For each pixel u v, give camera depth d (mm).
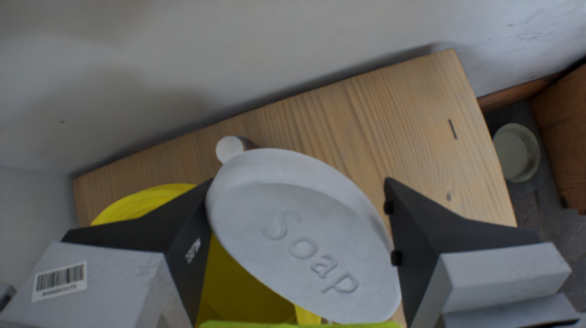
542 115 862
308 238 126
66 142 350
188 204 112
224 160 294
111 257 78
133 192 420
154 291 74
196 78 316
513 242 82
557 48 527
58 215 419
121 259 78
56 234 403
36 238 364
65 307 63
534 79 763
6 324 59
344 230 123
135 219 100
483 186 347
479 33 383
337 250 126
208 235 123
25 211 358
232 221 117
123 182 424
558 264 70
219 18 235
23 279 321
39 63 201
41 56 195
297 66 357
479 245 83
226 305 375
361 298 131
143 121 373
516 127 877
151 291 72
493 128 934
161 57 260
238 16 240
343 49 345
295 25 275
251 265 130
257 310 369
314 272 131
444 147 361
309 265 130
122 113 334
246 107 433
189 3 208
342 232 123
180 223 98
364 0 262
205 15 226
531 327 67
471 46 424
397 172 367
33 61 196
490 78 631
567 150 776
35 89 228
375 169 372
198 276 109
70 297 66
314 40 310
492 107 893
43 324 59
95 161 448
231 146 294
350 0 257
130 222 98
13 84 208
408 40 361
